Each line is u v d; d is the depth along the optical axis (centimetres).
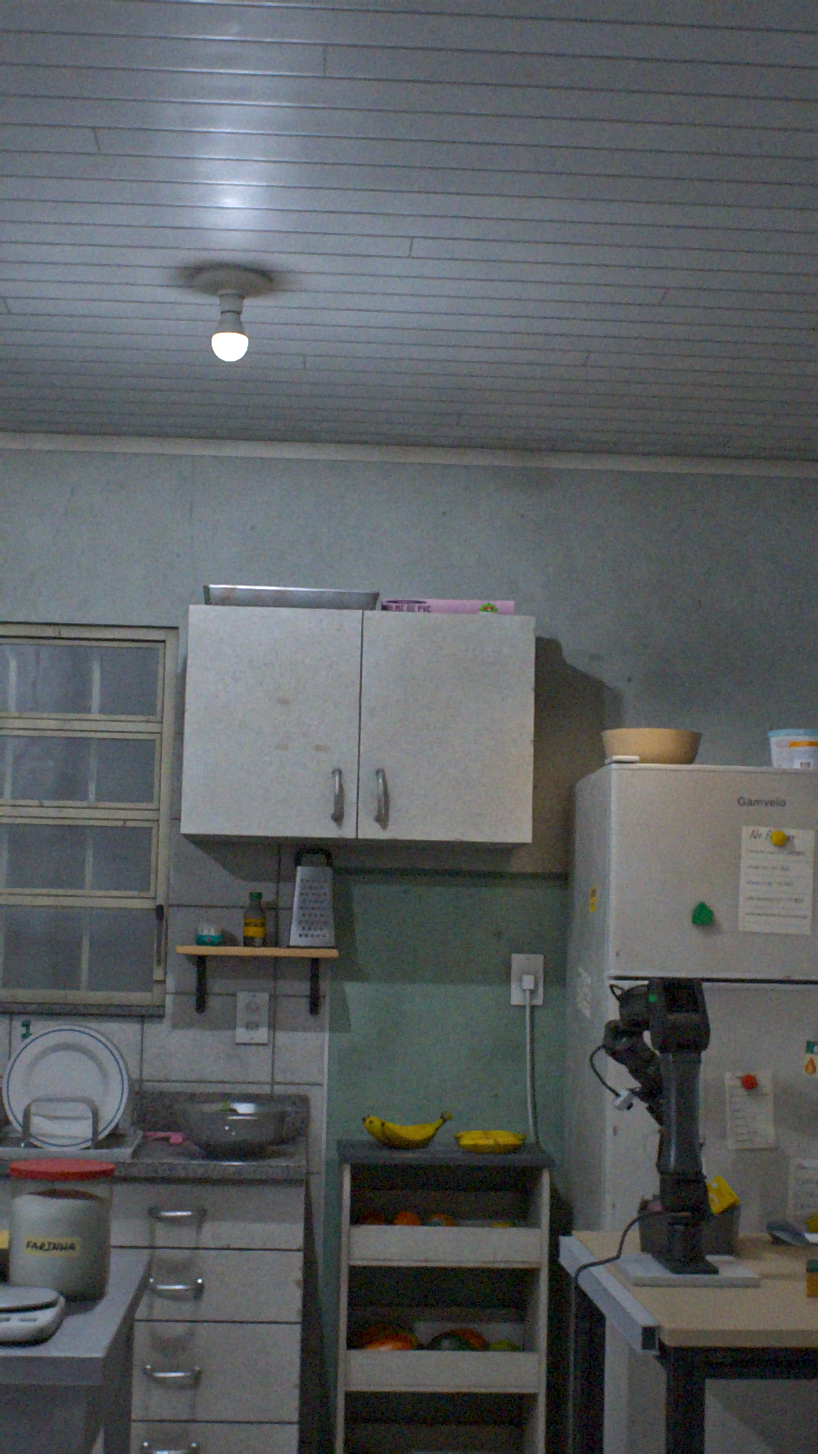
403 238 325.1
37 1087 405.9
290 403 428.7
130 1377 283.1
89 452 459.4
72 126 282.2
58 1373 220.8
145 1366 386.0
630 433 447.0
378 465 462.6
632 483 465.4
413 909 451.9
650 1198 379.8
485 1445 436.7
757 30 247.0
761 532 465.7
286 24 248.7
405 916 451.6
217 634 424.1
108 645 459.0
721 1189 347.3
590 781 418.2
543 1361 411.2
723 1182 347.7
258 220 318.4
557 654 460.0
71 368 405.5
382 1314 438.6
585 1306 357.5
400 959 450.5
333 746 422.8
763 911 386.3
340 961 449.7
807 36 248.2
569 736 458.1
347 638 425.5
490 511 462.8
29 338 385.3
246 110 275.4
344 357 393.5
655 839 387.4
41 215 318.1
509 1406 441.0
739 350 382.1
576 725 458.4
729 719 460.5
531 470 464.4
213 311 366.0
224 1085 445.4
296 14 245.9
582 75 261.5
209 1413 385.8
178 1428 385.1
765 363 390.2
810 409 422.9
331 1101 446.2
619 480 465.3
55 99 273.0
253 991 447.4
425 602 439.4
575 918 435.0
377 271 341.7
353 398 423.5
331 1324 440.9
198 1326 387.5
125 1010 444.1
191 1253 388.9
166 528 458.4
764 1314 285.7
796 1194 380.7
